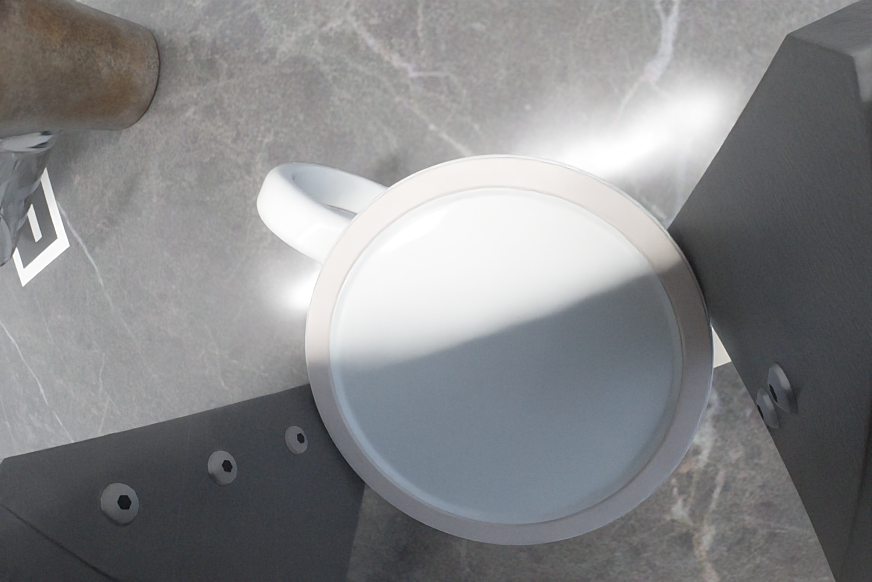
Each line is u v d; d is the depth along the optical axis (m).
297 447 0.094
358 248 0.095
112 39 0.182
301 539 0.085
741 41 0.145
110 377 0.260
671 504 0.180
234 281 0.220
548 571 0.201
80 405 0.275
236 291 0.220
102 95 0.187
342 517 0.097
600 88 0.163
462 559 0.212
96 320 0.255
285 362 0.219
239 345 0.225
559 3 0.161
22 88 0.143
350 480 0.105
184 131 0.214
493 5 0.167
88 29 0.167
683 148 0.158
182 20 0.205
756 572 0.173
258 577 0.072
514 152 0.175
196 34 0.204
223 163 0.211
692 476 0.176
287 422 0.097
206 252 0.222
